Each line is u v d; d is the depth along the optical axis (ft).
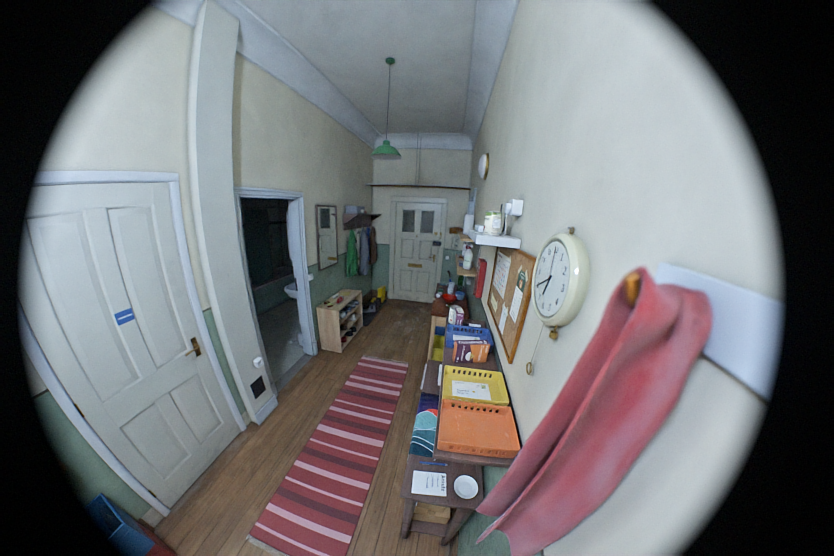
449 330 4.449
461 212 13.550
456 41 4.290
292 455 5.134
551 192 2.024
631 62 0.719
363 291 15.043
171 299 3.602
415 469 2.926
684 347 0.479
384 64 5.534
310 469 4.827
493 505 1.317
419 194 13.716
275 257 16.536
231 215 4.518
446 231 14.143
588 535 0.749
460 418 2.458
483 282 5.726
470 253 7.187
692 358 0.439
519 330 2.601
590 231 1.358
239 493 3.874
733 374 0.352
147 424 2.956
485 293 5.382
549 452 1.025
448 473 2.863
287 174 6.518
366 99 7.925
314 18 3.458
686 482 0.414
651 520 0.476
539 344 2.059
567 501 0.833
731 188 0.389
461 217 13.652
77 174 1.635
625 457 0.588
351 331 10.990
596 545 0.668
